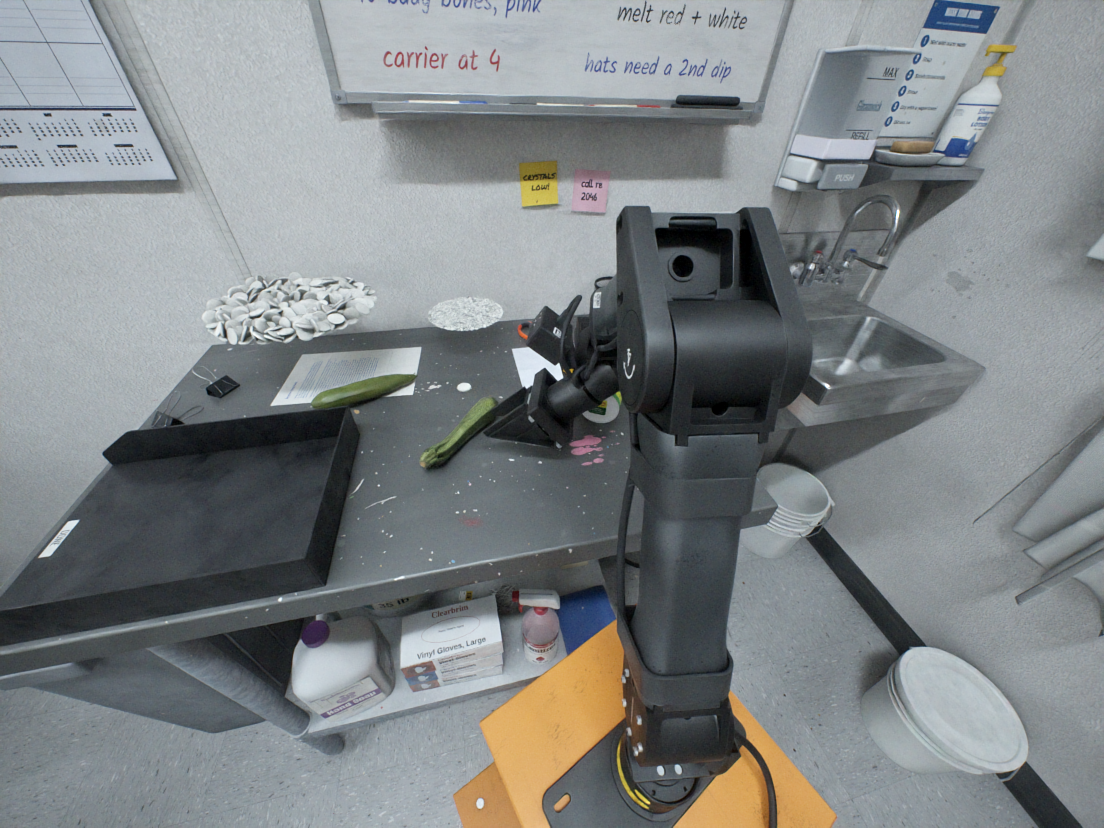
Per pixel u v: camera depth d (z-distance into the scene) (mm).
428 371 758
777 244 215
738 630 1234
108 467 552
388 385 682
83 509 492
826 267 983
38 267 688
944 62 803
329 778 946
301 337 567
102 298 739
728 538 225
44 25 516
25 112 560
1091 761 810
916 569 1119
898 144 824
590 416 650
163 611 394
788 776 344
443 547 469
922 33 761
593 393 498
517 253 861
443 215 781
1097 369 744
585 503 523
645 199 848
